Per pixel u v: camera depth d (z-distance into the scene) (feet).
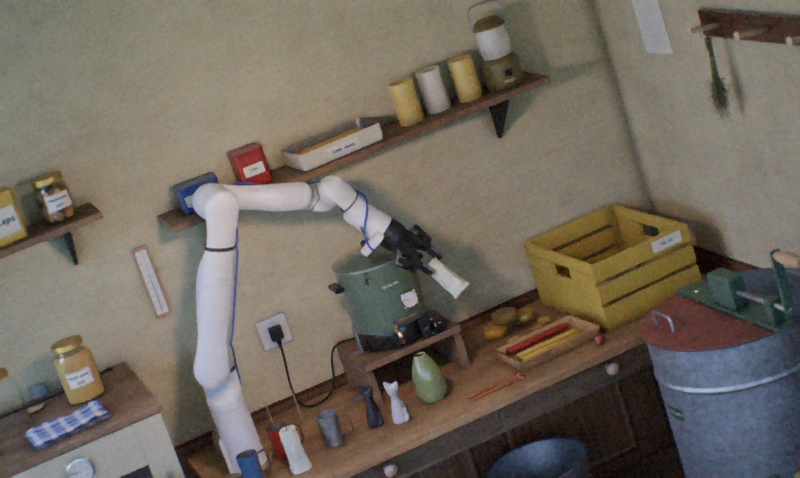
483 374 14.784
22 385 14.621
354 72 15.183
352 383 15.369
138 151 14.631
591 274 14.675
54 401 14.426
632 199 16.359
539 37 15.744
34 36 14.170
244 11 14.747
